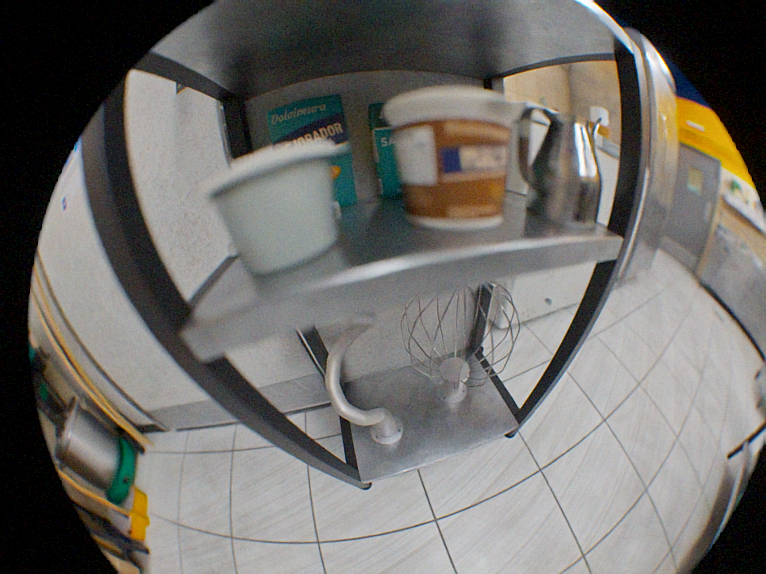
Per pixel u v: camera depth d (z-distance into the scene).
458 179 0.125
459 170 0.121
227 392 0.140
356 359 0.626
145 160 0.119
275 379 0.579
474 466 0.533
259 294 0.113
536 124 0.352
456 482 0.506
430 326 0.625
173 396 0.483
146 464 0.415
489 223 0.153
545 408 0.627
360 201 0.316
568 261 0.156
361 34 0.088
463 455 0.564
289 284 0.116
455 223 0.150
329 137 0.216
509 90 0.682
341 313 0.128
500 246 0.129
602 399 0.591
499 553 0.328
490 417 0.534
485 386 0.608
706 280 0.895
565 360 0.315
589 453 0.468
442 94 0.081
